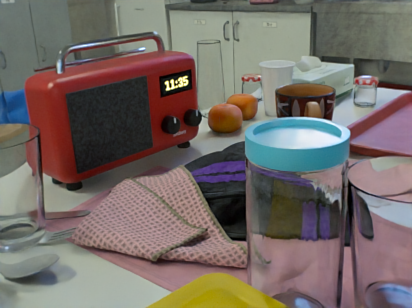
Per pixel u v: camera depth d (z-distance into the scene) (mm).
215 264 487
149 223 551
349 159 742
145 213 563
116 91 675
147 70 711
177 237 530
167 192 586
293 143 344
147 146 737
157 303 329
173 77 746
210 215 547
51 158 658
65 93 622
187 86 772
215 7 2948
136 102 704
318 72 1038
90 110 651
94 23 4275
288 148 321
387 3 2283
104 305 442
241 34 2919
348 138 336
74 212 610
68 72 656
